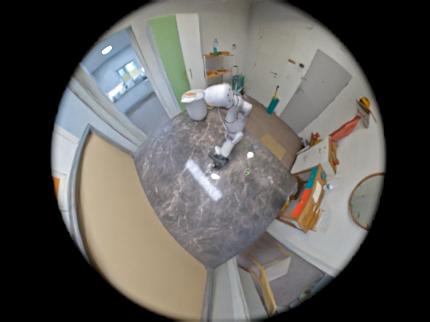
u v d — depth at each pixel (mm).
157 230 431
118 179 394
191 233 528
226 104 288
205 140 835
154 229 414
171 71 687
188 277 196
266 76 1362
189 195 653
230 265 610
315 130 1177
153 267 135
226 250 466
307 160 990
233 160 761
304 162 1049
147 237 300
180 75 818
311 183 607
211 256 438
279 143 1625
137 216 366
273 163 745
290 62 683
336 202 258
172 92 1016
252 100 2159
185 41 408
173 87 907
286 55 613
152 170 724
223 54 885
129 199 401
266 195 642
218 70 1247
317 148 855
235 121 419
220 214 599
